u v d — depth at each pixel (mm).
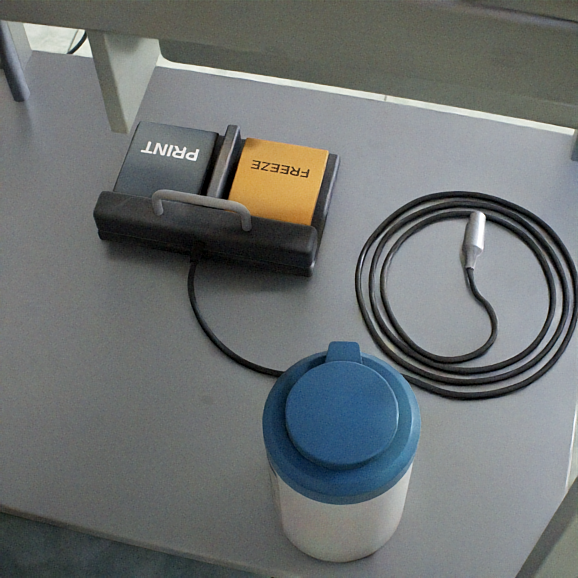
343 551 835
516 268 991
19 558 1044
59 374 953
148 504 893
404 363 942
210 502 893
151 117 1088
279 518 850
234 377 947
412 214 1016
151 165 1018
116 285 995
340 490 716
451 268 993
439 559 862
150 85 1108
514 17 281
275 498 817
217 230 968
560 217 1016
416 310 973
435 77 308
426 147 1059
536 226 1012
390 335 956
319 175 1006
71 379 950
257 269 998
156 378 949
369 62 309
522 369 936
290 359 954
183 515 888
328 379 741
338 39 304
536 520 875
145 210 981
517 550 863
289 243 959
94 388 946
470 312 970
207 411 932
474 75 303
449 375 941
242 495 895
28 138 1081
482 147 1057
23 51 1115
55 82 1116
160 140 1032
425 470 900
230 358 956
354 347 755
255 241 962
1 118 1095
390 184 1039
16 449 919
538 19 280
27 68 1127
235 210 942
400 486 763
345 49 307
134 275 1000
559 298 974
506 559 860
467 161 1050
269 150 1022
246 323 972
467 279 987
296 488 732
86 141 1076
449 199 1029
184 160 1020
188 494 896
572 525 636
